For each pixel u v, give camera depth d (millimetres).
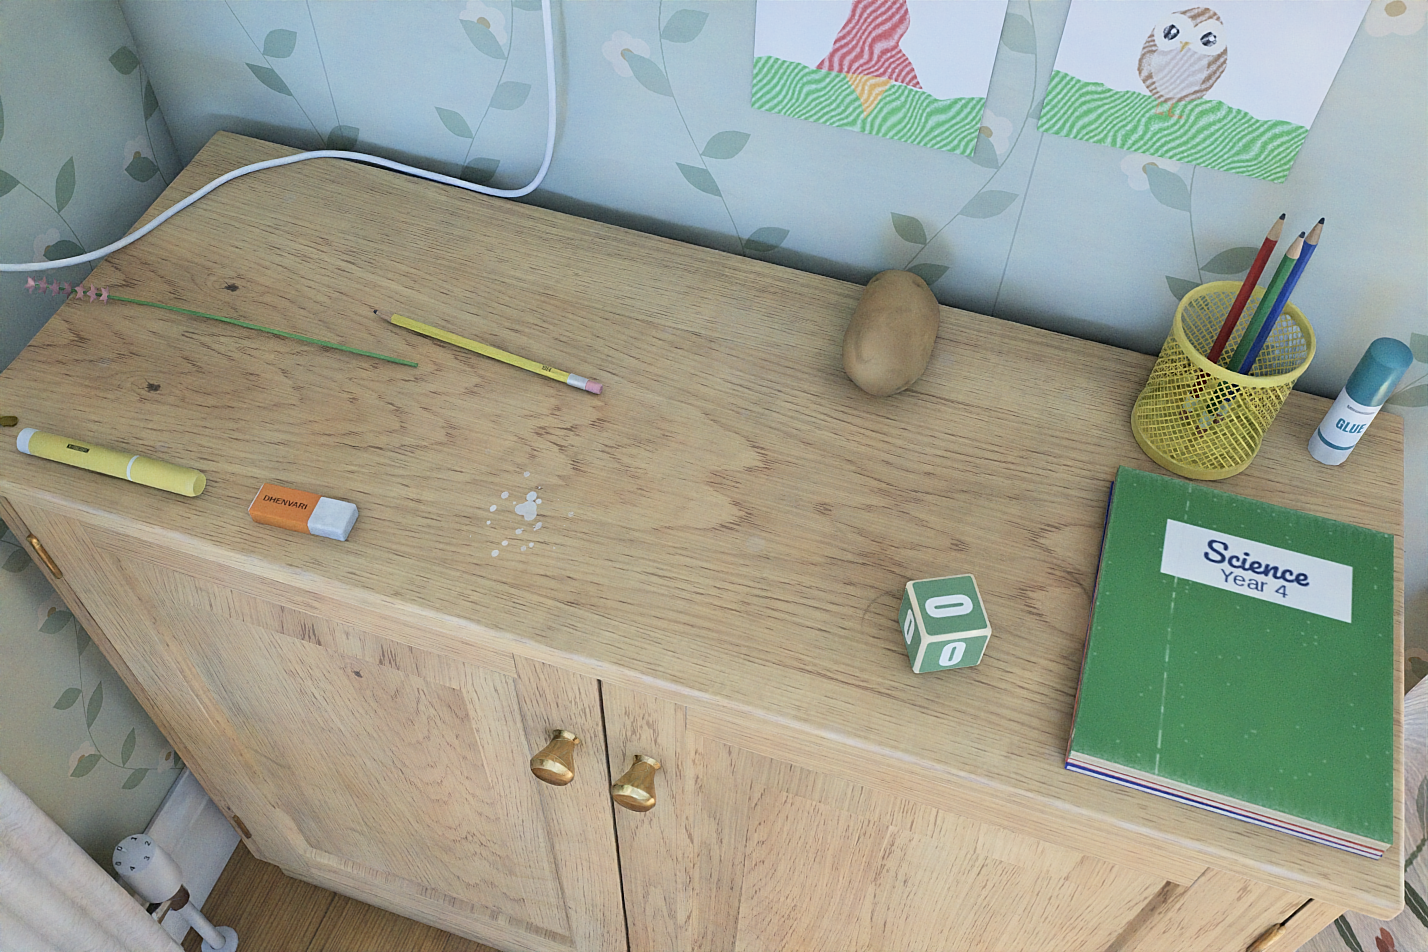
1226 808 676
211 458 808
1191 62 727
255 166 970
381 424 828
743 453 820
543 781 844
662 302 899
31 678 1071
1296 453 830
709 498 798
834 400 848
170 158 1066
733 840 911
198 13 943
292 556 765
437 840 1128
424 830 1117
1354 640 724
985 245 879
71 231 977
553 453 816
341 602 800
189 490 779
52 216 953
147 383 844
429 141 970
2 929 962
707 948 1142
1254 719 693
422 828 1115
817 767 767
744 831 887
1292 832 672
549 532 780
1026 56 759
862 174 865
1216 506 779
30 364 852
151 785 1297
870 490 804
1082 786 688
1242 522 772
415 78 925
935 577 766
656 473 809
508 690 843
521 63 884
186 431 821
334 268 912
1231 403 821
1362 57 696
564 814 969
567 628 740
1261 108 736
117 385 842
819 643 737
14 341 950
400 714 919
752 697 716
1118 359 876
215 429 822
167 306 876
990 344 882
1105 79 752
